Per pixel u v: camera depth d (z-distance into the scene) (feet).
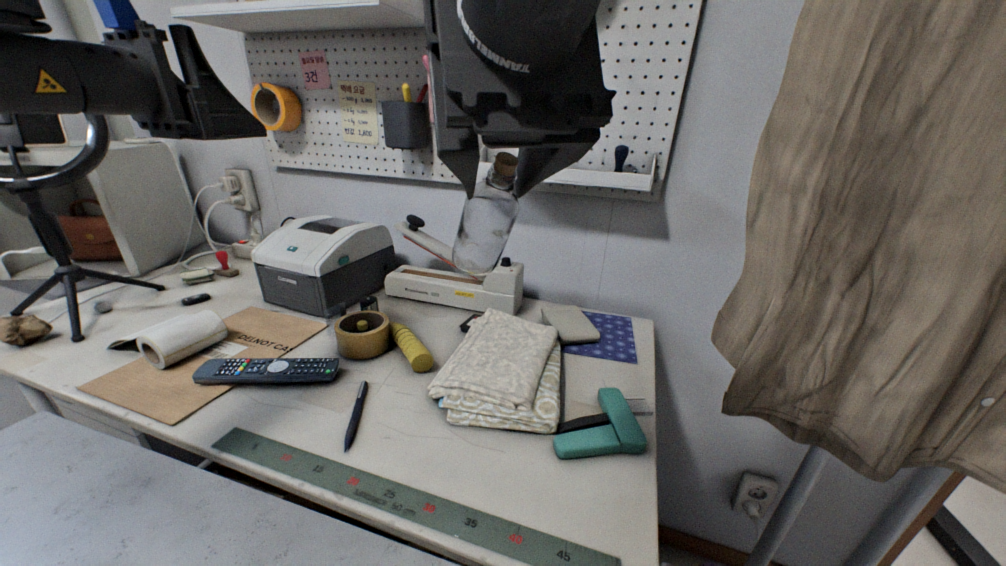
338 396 1.909
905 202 1.078
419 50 2.521
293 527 1.252
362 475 1.501
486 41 0.510
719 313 1.460
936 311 1.129
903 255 1.133
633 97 2.226
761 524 3.240
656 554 1.265
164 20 3.169
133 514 1.274
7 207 3.051
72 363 2.081
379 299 2.904
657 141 2.277
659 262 2.628
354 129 2.919
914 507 1.598
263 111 2.975
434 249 2.722
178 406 1.793
